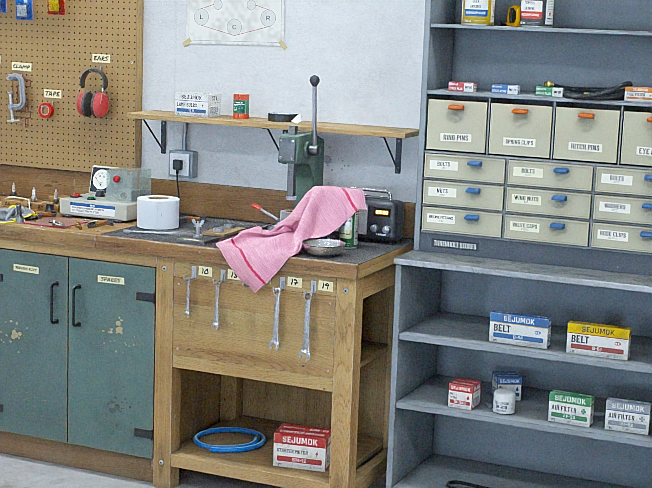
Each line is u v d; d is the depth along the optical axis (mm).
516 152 4542
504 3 4749
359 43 5003
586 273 4423
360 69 5015
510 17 4631
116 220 5096
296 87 5129
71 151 5511
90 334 4916
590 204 4463
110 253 4837
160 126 5390
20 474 4982
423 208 4696
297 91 5130
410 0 4901
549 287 4825
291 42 5112
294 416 5265
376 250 4710
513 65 4767
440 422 5066
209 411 5259
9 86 5589
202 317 4721
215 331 4707
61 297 4945
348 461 4566
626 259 4443
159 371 4819
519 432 4946
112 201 5158
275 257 4533
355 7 4989
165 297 4766
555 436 4892
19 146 5610
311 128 4890
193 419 5144
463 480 4807
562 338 4637
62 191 5582
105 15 5359
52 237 4894
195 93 5141
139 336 4832
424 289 4823
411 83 4943
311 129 4890
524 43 4740
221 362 4715
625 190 4409
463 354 4991
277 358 4624
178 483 4928
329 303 4515
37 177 5622
